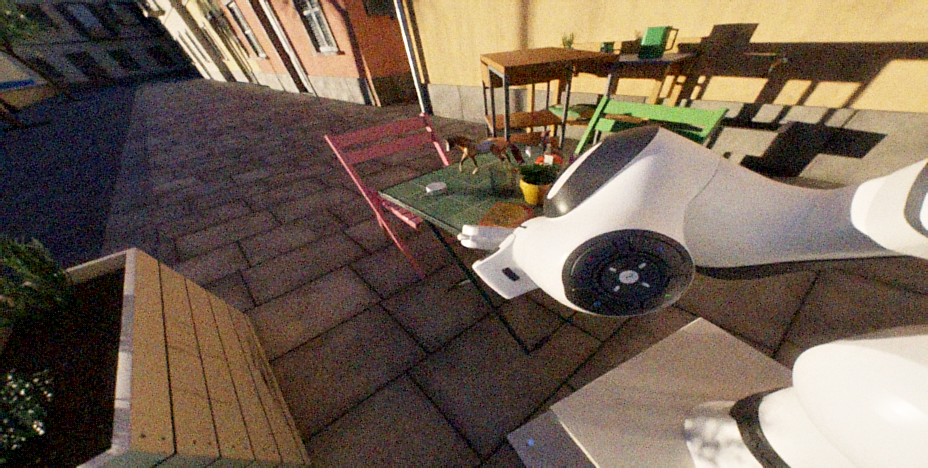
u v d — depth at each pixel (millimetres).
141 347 604
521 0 2452
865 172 1698
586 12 2184
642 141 189
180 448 501
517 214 683
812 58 1590
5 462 439
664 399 420
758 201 187
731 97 1919
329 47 5336
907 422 123
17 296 642
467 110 3728
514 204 721
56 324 716
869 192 155
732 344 478
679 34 1902
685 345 483
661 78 1792
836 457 218
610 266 160
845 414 141
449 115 4047
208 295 1094
